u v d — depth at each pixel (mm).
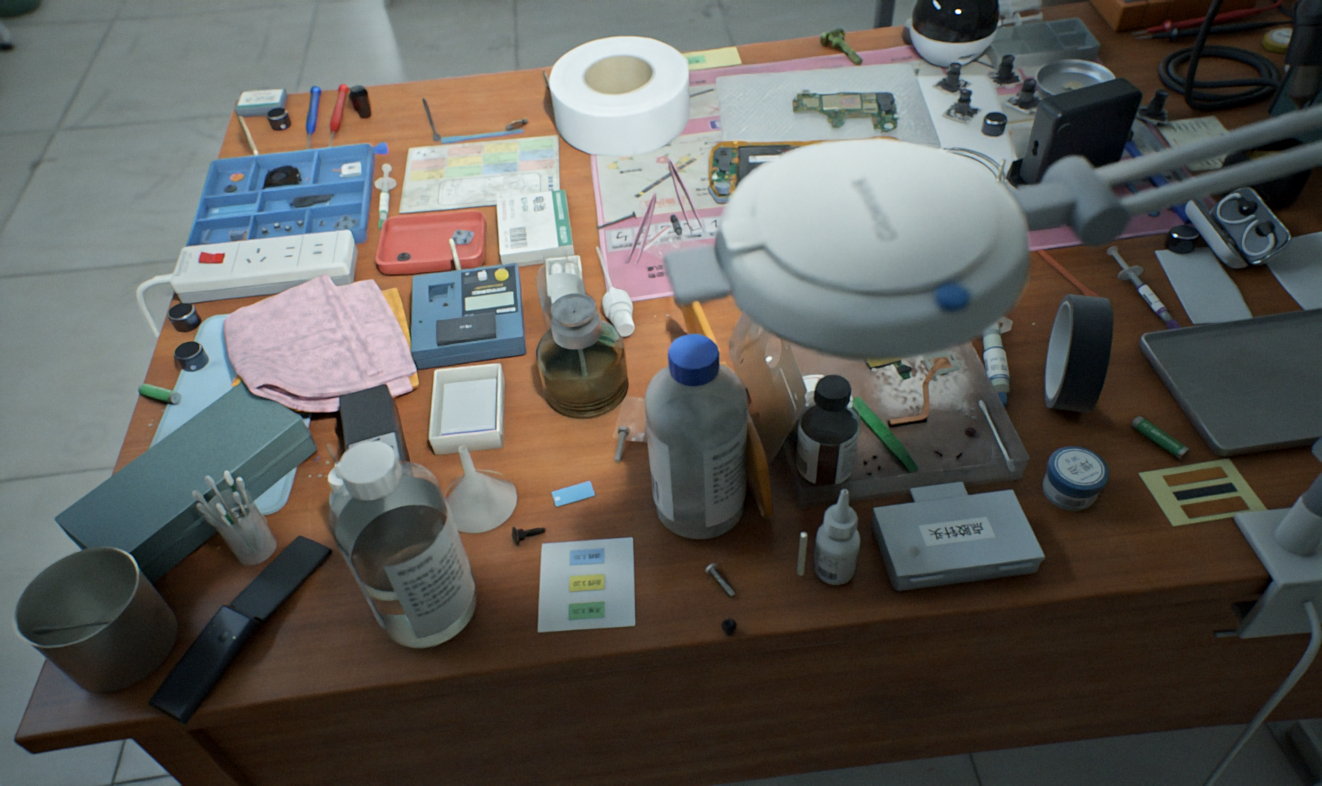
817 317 391
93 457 1853
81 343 2068
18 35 2989
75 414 1931
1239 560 711
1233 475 759
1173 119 1076
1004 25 1234
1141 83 1127
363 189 1075
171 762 795
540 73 1231
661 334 904
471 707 814
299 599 736
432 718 820
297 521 785
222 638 701
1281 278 900
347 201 1065
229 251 976
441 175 1093
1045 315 888
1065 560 718
